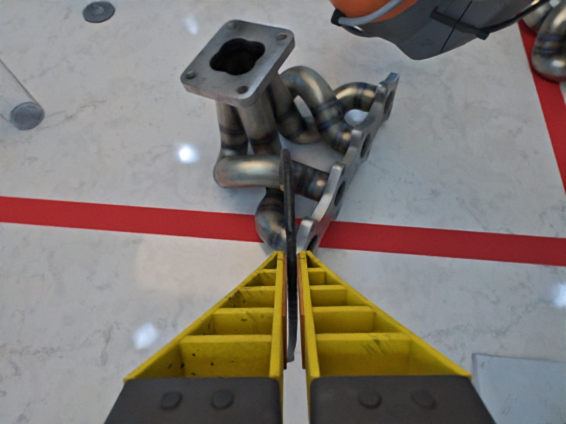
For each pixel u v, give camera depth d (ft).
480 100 1.873
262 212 1.450
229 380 0.258
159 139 1.794
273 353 0.284
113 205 1.648
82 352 1.394
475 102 1.868
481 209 1.622
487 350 1.382
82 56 2.029
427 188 1.668
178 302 1.468
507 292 1.471
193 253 1.552
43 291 1.492
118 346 1.402
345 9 0.883
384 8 0.795
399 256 1.537
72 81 1.954
